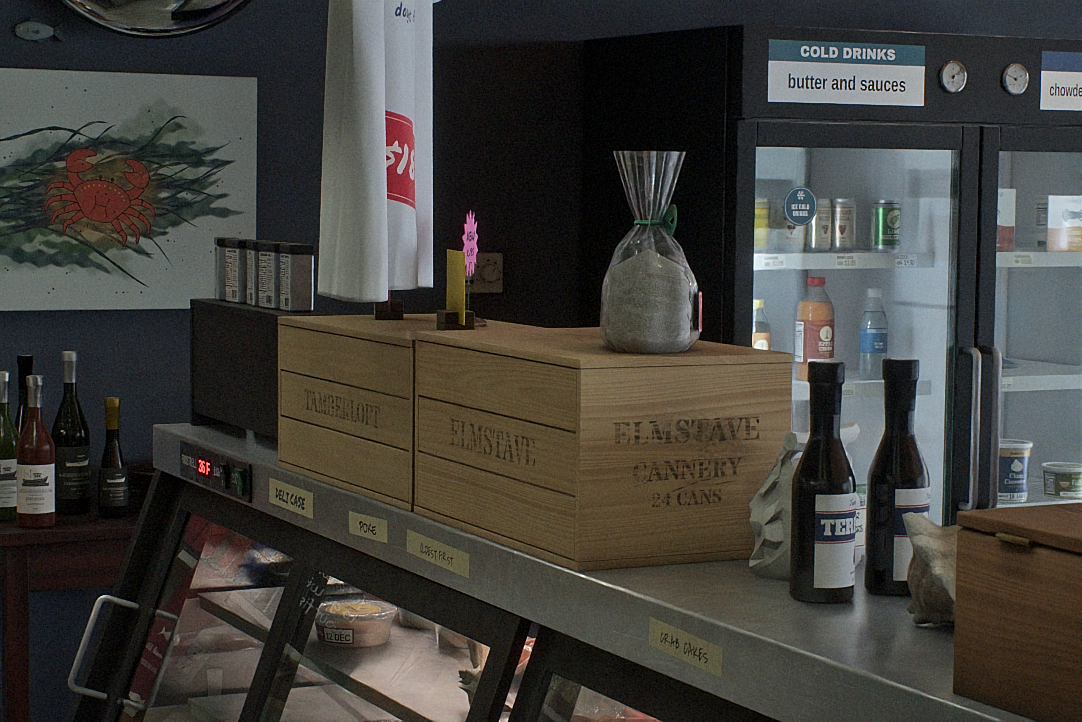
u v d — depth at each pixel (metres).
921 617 1.946
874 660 1.811
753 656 1.912
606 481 2.207
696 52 4.934
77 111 4.865
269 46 5.083
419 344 2.542
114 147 4.907
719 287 4.874
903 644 1.874
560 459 2.231
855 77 4.916
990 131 5.089
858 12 5.771
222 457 3.132
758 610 2.014
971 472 5.084
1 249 4.816
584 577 2.184
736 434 2.267
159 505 3.419
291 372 2.912
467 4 5.289
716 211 4.877
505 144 5.361
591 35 5.439
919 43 4.984
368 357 2.675
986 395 5.141
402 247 2.652
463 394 2.436
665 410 2.229
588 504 2.200
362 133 2.512
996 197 5.110
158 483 3.415
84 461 4.725
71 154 4.867
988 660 1.657
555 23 5.394
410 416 2.571
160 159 4.955
